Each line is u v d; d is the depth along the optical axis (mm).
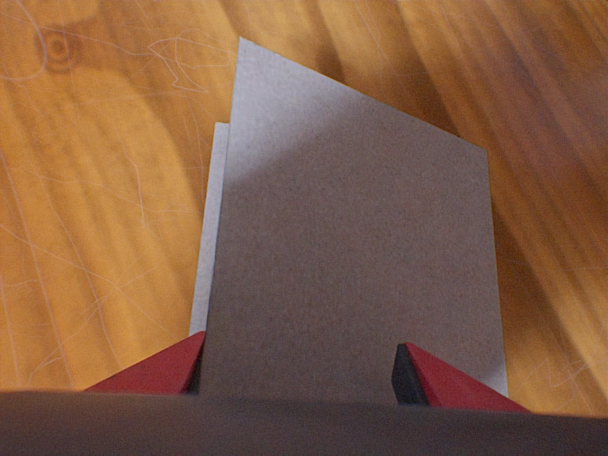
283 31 170
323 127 121
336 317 109
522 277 152
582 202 164
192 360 91
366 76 169
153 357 92
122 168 146
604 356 147
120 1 164
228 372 91
